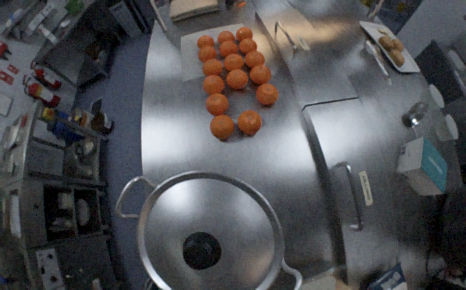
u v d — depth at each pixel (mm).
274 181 365
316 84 390
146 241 217
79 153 1228
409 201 314
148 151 403
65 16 1044
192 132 408
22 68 633
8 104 532
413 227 289
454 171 305
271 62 457
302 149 380
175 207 225
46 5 617
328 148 343
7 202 381
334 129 354
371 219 290
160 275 200
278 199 353
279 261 196
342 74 397
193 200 226
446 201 262
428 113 383
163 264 201
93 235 913
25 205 402
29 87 736
